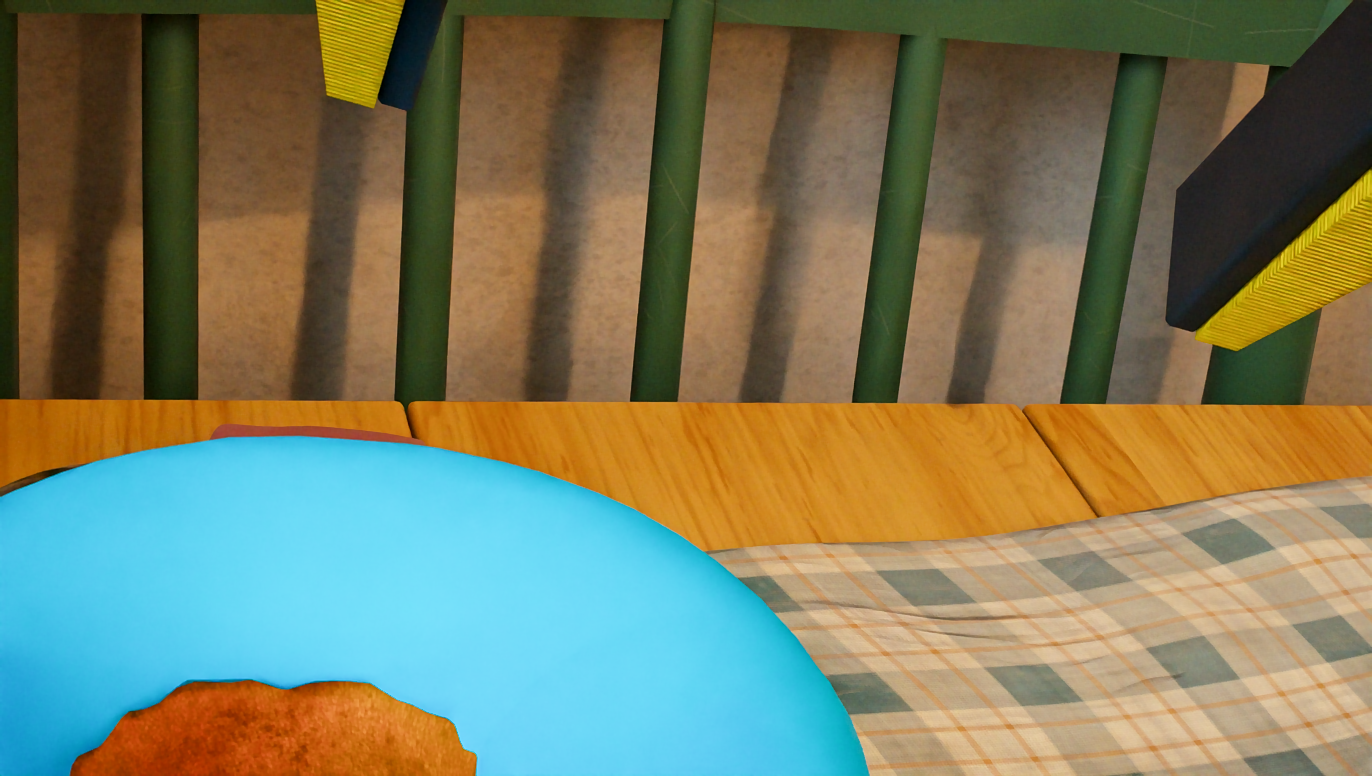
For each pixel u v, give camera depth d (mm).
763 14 647
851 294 775
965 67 746
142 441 534
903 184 672
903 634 508
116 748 199
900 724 480
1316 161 121
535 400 765
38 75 674
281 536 208
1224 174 133
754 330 773
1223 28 673
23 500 207
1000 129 760
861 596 518
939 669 499
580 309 753
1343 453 614
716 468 561
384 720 207
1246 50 677
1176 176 784
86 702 195
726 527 538
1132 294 803
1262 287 129
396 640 204
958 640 510
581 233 740
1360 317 831
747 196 749
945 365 798
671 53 642
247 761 211
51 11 581
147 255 621
